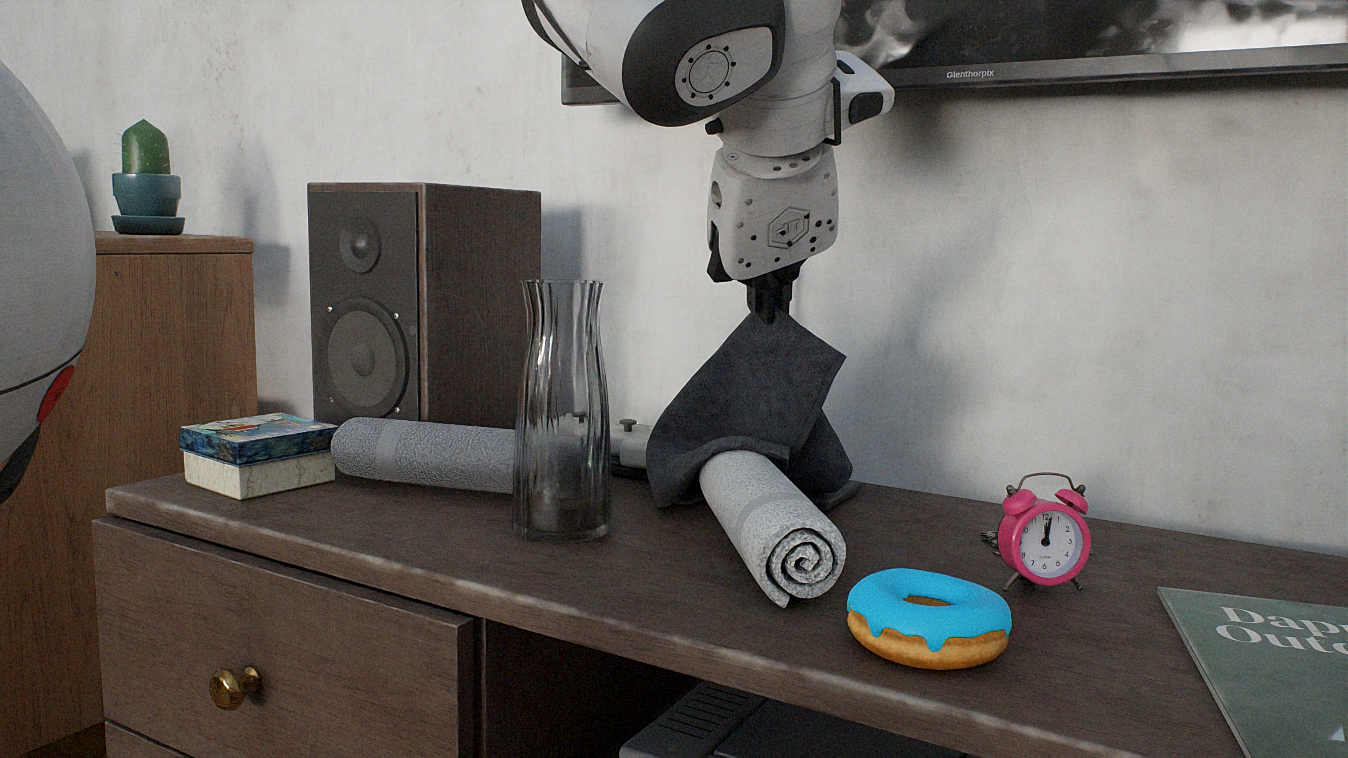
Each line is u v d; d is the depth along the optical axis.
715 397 0.893
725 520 0.745
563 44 0.655
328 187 1.027
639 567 0.726
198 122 1.567
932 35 0.891
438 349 0.999
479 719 0.712
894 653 0.562
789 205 0.756
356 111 1.393
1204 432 0.907
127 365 1.276
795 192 0.750
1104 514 0.959
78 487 1.237
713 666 0.593
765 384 0.871
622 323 1.211
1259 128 0.858
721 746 0.746
